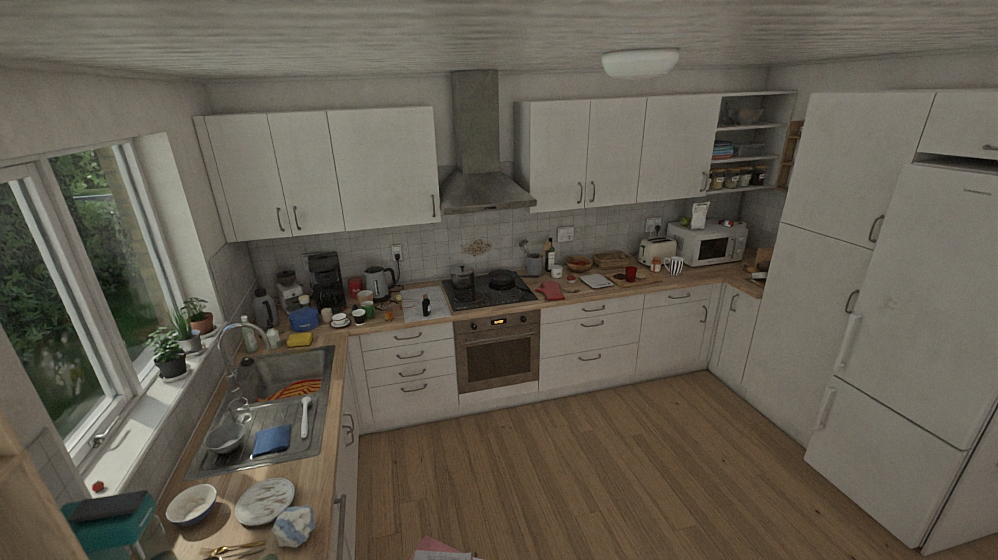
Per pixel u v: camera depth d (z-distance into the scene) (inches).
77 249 60.18
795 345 107.37
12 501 28.88
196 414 75.51
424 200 107.17
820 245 98.07
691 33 44.65
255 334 103.92
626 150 114.82
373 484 105.46
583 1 26.13
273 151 95.34
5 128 44.08
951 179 71.96
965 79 88.01
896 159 81.68
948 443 77.27
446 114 114.12
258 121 92.54
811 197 98.77
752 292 116.43
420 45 46.51
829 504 96.35
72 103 54.43
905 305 80.67
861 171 87.86
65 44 36.16
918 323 79.00
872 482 90.42
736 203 145.95
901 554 85.74
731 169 129.20
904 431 83.39
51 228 57.01
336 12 26.74
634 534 91.44
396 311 112.49
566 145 110.46
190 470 66.02
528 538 91.41
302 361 96.12
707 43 56.61
